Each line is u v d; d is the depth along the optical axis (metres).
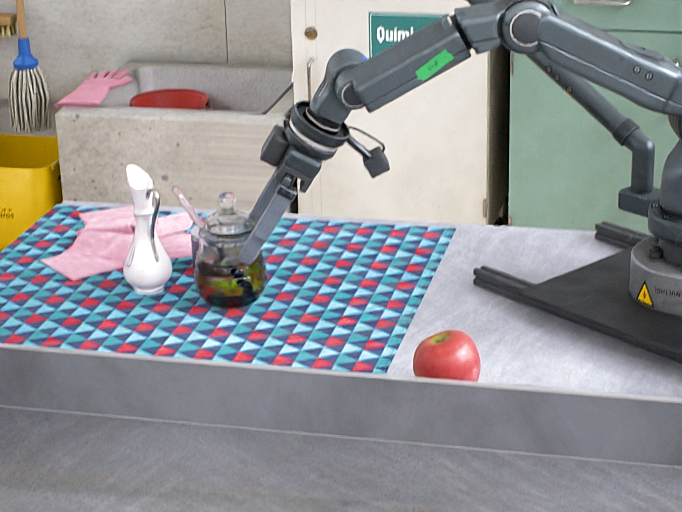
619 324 1.751
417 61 1.698
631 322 1.755
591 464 1.520
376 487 1.490
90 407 1.639
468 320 1.839
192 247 1.984
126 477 1.519
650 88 1.707
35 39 4.870
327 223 2.144
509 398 1.525
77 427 1.617
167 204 4.335
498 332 1.806
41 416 1.642
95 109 4.336
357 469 1.523
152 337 1.815
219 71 4.688
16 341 1.814
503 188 4.482
